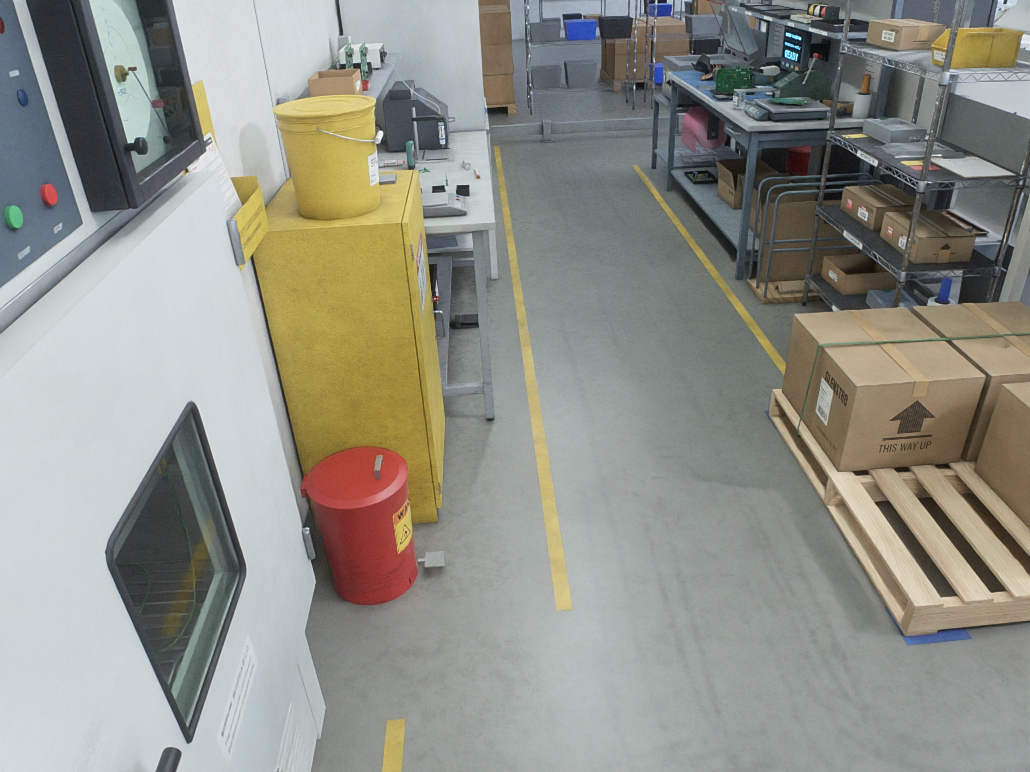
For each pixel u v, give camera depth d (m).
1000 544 2.338
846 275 3.782
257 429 1.395
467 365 3.745
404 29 3.912
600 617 2.338
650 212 5.631
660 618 2.323
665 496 2.822
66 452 0.763
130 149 0.922
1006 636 2.190
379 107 4.104
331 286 2.267
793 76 4.426
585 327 4.046
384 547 2.320
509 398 3.464
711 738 1.965
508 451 3.111
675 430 3.188
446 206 2.876
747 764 1.897
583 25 8.286
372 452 2.414
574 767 1.914
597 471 2.971
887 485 2.614
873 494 2.696
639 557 2.554
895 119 3.580
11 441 0.674
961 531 2.408
